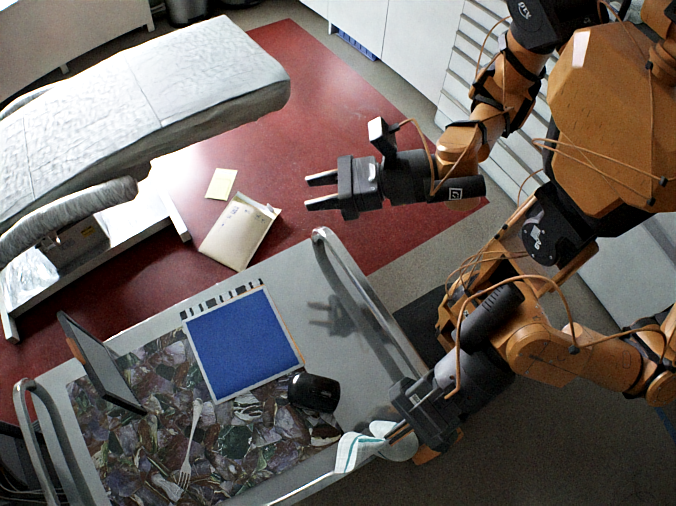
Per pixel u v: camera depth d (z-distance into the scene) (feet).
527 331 1.419
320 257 3.273
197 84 4.429
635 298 4.996
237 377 2.792
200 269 5.894
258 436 2.628
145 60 4.675
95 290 5.684
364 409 2.740
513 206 6.552
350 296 3.127
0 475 2.538
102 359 2.551
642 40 1.393
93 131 4.053
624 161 1.475
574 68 1.480
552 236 2.334
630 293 5.058
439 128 7.324
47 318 5.433
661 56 1.177
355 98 7.628
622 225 1.777
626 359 1.511
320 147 7.002
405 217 6.377
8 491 2.481
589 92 1.475
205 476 2.478
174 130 4.165
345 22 7.857
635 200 1.506
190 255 5.995
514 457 4.707
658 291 4.537
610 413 4.910
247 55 4.730
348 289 3.153
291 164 6.814
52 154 3.921
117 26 8.233
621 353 1.523
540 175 5.732
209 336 2.923
